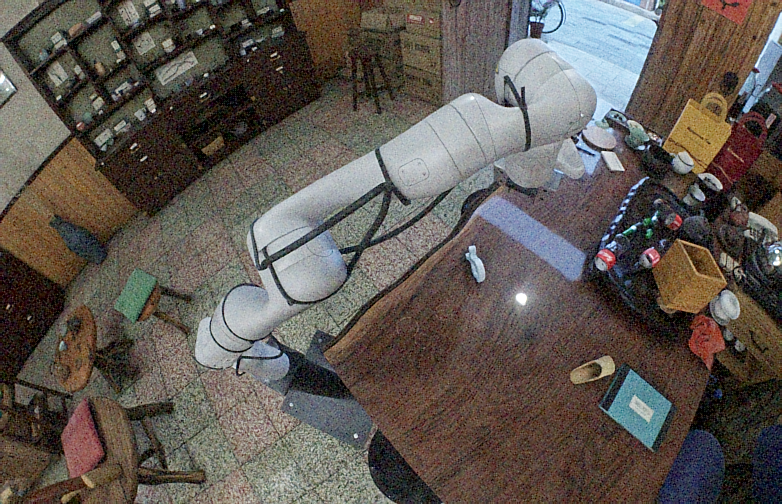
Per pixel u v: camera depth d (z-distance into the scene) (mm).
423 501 629
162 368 1440
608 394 512
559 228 776
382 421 572
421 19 1904
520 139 223
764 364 552
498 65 232
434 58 2107
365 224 1839
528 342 622
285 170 2260
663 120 1316
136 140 1746
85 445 706
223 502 1015
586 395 533
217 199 2204
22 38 697
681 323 516
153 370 1436
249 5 1849
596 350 582
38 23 741
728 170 711
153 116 1780
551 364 586
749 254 599
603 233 747
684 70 1007
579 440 484
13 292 1255
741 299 584
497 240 781
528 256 742
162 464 947
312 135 2488
